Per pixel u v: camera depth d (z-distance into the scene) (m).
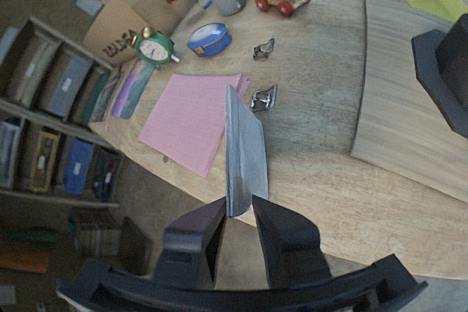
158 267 0.052
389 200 0.128
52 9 0.651
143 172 1.657
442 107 0.100
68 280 0.775
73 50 1.096
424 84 0.117
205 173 0.232
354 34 0.188
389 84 0.146
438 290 0.316
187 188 0.243
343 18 0.203
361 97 0.166
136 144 0.340
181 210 1.302
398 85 0.139
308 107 0.196
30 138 0.899
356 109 0.168
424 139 0.114
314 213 0.162
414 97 0.127
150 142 0.303
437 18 0.105
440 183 0.094
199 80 0.288
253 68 0.251
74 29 0.996
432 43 0.109
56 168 1.233
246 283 0.920
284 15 0.255
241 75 0.257
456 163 0.086
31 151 0.925
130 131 0.370
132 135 0.360
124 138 0.378
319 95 0.194
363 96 0.159
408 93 0.132
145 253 1.267
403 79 0.137
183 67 0.340
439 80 0.103
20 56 0.566
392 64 0.147
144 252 1.275
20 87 0.555
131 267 1.312
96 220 1.498
